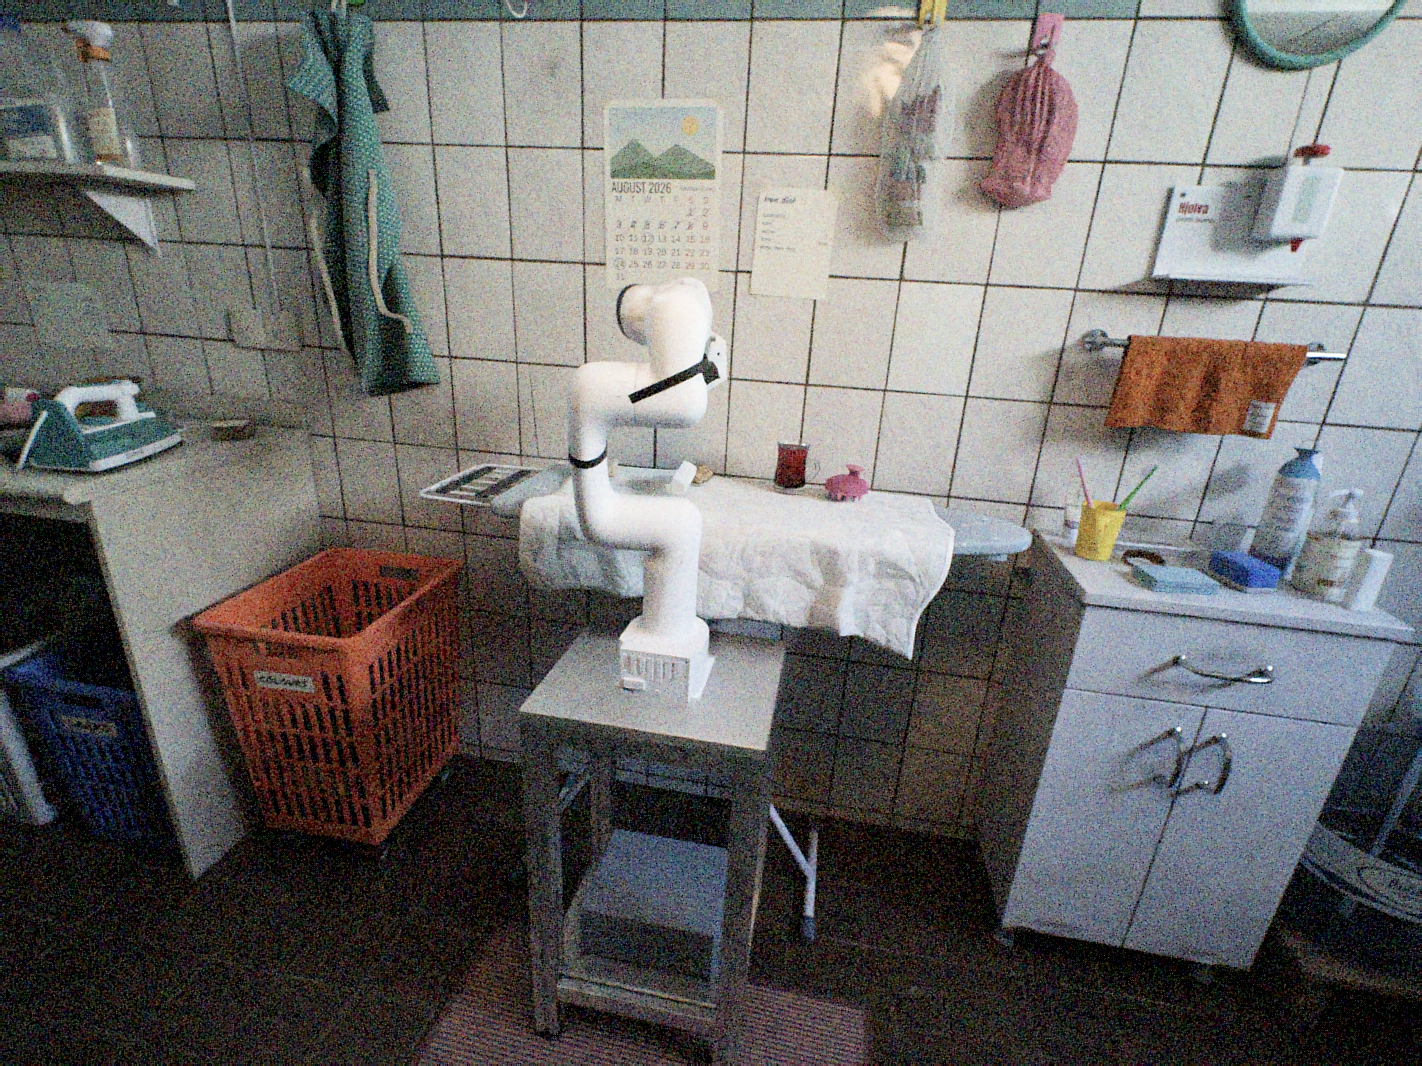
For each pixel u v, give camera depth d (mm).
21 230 1600
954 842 1693
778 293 1350
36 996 1224
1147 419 1243
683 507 967
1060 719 1193
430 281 1468
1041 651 1305
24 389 1652
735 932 1038
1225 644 1099
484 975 1301
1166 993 1347
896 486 1437
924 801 1683
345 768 1398
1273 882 1225
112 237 1565
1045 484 1382
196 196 1497
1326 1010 1331
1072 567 1202
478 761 1881
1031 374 1319
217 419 1656
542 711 962
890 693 1601
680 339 810
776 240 1318
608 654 1120
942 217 1257
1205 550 1329
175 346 1631
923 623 1528
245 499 1487
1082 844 1269
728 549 1126
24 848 1526
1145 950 1322
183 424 1576
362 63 1330
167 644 1345
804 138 1254
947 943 1425
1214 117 1139
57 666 1482
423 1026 1212
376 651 1356
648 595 1005
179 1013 1210
